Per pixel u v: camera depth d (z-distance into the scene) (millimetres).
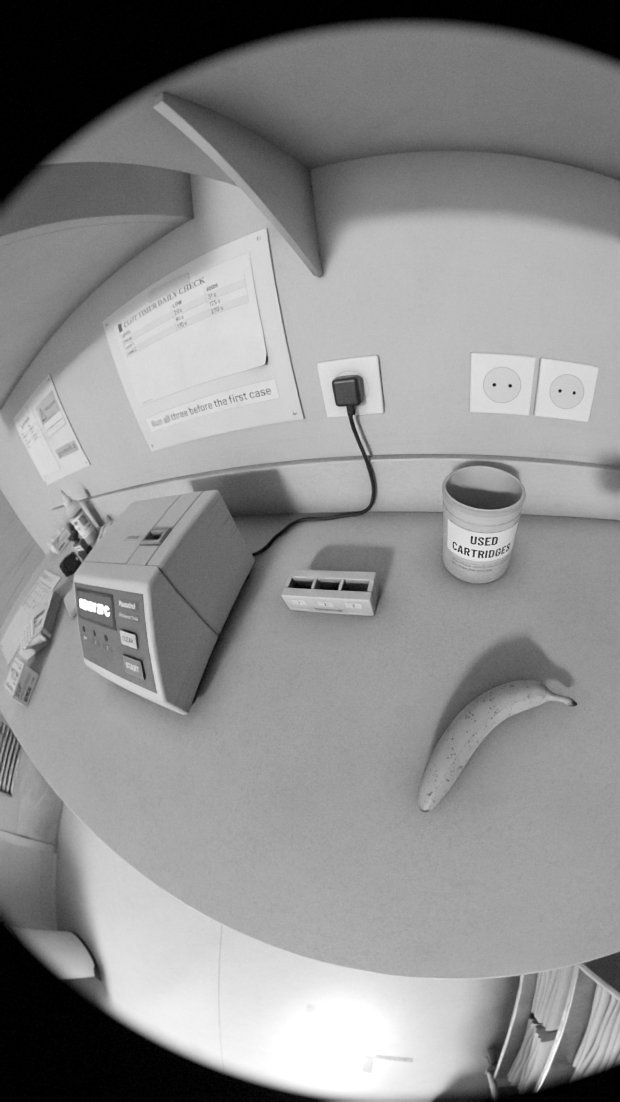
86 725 245
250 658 338
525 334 297
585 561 409
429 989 316
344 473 461
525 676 305
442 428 411
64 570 449
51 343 221
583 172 110
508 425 395
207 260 215
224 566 358
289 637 357
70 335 229
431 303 283
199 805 209
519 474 432
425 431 417
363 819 216
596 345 286
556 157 99
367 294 278
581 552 422
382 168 147
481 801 222
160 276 215
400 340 322
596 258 199
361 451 421
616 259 191
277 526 509
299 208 162
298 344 328
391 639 350
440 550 442
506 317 285
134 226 103
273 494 500
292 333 316
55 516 592
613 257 191
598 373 313
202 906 125
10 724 189
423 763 253
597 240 180
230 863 170
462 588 393
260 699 301
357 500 498
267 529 506
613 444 385
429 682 311
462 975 93
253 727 278
